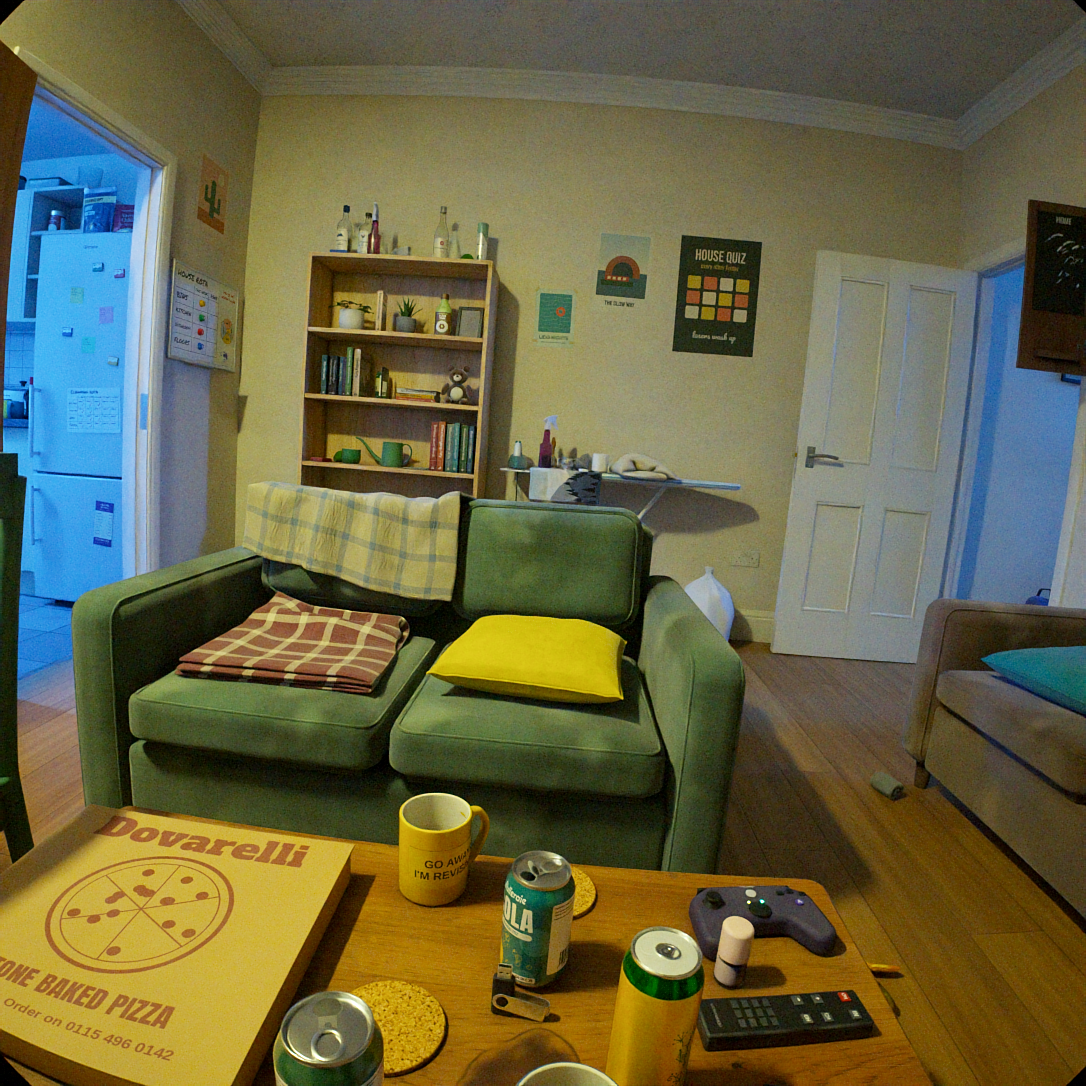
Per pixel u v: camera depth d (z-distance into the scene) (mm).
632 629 1759
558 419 3380
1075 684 1353
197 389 3016
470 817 688
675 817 1152
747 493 3395
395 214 3271
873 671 3084
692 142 3170
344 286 3301
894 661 3249
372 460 3415
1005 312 3216
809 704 2578
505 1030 518
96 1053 388
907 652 3241
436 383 3351
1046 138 2431
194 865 626
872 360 3071
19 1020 392
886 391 3075
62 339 2776
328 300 3268
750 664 3060
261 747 1139
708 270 3253
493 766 1127
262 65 3023
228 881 610
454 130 3203
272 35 2797
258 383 3411
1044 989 1048
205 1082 389
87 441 2835
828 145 3143
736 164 3177
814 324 3047
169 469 2853
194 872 615
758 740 2196
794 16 2423
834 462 3130
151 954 499
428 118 3199
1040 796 1319
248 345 3386
